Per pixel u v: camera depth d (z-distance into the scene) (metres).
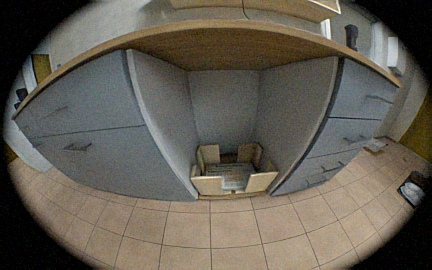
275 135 0.493
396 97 0.546
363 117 0.213
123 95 0.157
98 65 0.109
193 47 0.171
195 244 0.308
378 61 0.351
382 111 0.196
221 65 0.402
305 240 0.263
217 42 0.151
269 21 0.322
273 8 0.233
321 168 0.378
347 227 0.240
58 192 0.360
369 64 0.101
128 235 0.287
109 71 0.123
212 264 0.200
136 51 0.131
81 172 0.351
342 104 0.187
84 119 0.175
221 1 0.209
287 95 0.357
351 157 0.364
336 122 0.222
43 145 0.214
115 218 0.369
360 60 0.102
